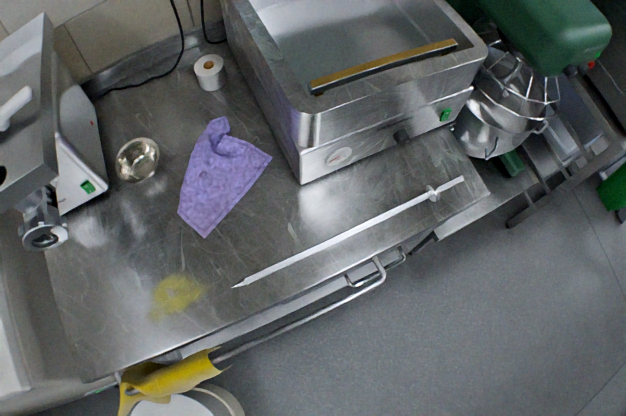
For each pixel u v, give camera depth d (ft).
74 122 2.025
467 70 2.128
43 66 1.481
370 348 4.913
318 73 2.319
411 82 1.971
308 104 1.854
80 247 2.360
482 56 2.072
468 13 3.031
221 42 3.021
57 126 1.736
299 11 2.517
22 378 1.991
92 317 2.203
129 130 2.701
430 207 2.635
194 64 2.945
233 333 4.193
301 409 4.570
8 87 1.560
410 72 1.972
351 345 4.914
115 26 2.414
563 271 5.434
